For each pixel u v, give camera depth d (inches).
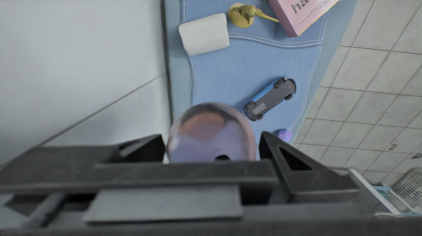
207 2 10.58
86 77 5.79
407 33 38.01
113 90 7.37
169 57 12.82
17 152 3.93
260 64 12.71
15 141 3.87
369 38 38.88
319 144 58.11
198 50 10.74
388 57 41.09
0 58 3.47
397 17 36.36
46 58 4.39
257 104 13.37
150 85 11.39
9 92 3.68
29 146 4.18
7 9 3.51
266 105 13.40
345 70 43.28
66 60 4.97
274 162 3.08
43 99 4.41
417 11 35.62
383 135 54.84
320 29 11.19
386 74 43.47
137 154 2.61
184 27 9.75
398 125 52.39
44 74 4.38
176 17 11.21
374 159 61.28
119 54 7.56
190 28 9.72
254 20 11.04
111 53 7.00
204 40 10.00
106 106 6.99
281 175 2.77
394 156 60.05
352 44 39.73
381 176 66.54
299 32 10.02
